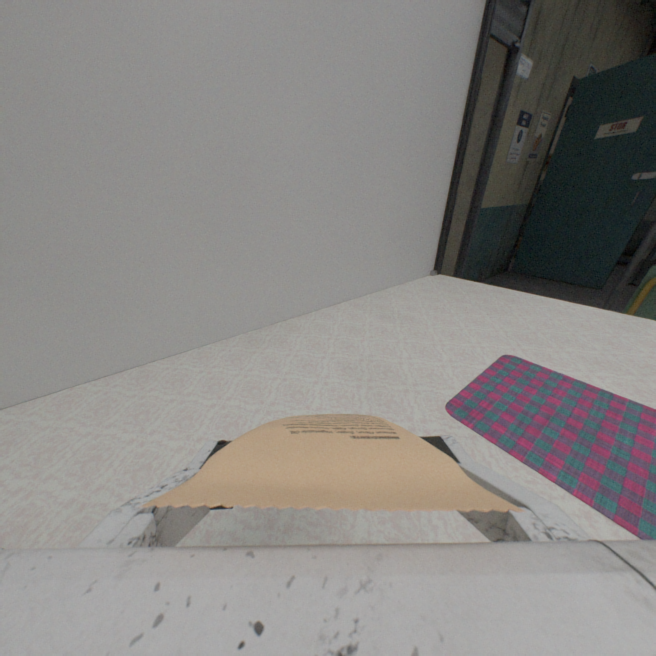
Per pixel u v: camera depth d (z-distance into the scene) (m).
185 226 0.407
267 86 0.397
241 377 0.409
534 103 2.273
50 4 0.259
